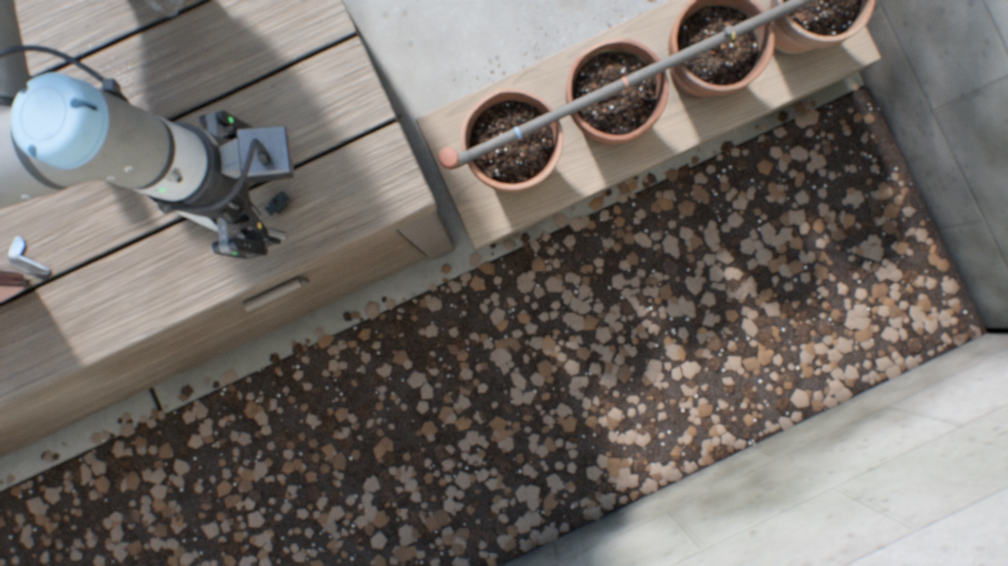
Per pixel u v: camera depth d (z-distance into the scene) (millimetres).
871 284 1359
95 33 815
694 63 1092
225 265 806
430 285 1354
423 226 932
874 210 1360
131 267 806
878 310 1355
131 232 807
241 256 727
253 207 718
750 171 1365
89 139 505
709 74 1092
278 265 807
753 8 1073
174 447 1343
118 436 1348
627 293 1354
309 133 812
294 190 809
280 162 631
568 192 1194
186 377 1348
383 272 1246
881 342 1355
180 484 1338
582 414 1347
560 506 1342
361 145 811
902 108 1319
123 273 806
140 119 551
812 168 1363
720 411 1349
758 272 1355
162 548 1335
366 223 808
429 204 810
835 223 1360
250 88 813
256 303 846
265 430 1340
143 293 805
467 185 1194
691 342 1354
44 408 1001
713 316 1352
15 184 537
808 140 1367
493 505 1340
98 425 1344
